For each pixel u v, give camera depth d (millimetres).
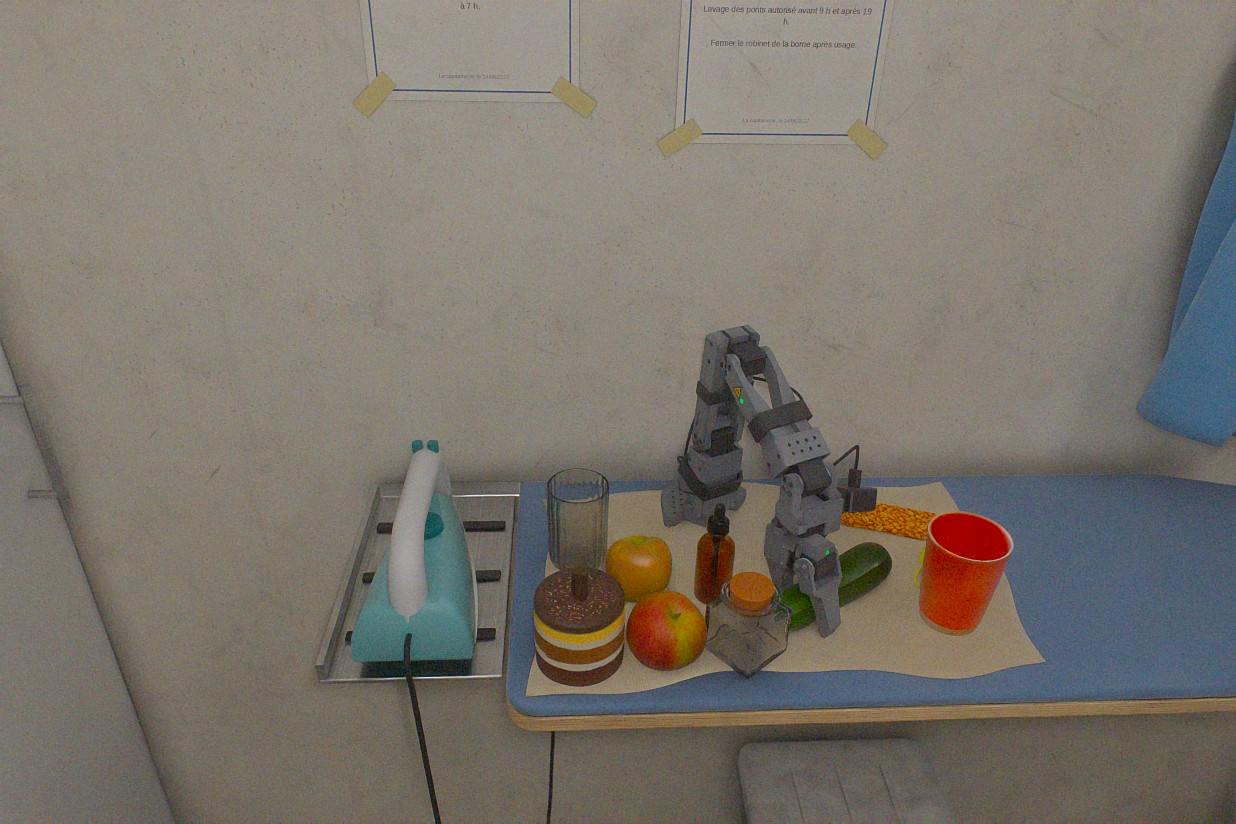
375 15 863
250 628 1251
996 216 1001
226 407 1072
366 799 1449
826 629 877
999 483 1137
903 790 1344
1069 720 1443
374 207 959
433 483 900
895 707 837
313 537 1177
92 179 928
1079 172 981
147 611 1225
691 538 1026
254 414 1079
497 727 1380
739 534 1034
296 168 933
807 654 872
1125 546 1031
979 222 1004
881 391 1110
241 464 1114
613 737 1405
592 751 1419
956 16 893
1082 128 956
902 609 931
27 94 883
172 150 918
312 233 969
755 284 1028
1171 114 954
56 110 892
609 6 871
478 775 1434
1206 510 1095
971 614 878
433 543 906
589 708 815
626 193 966
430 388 1074
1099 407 1139
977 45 908
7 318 1000
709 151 948
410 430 1102
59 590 1122
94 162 919
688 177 960
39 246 961
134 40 864
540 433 1114
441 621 832
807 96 923
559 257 998
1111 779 1526
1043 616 927
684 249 1002
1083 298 1059
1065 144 964
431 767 1418
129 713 1297
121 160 920
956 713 843
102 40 862
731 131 937
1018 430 1150
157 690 1301
